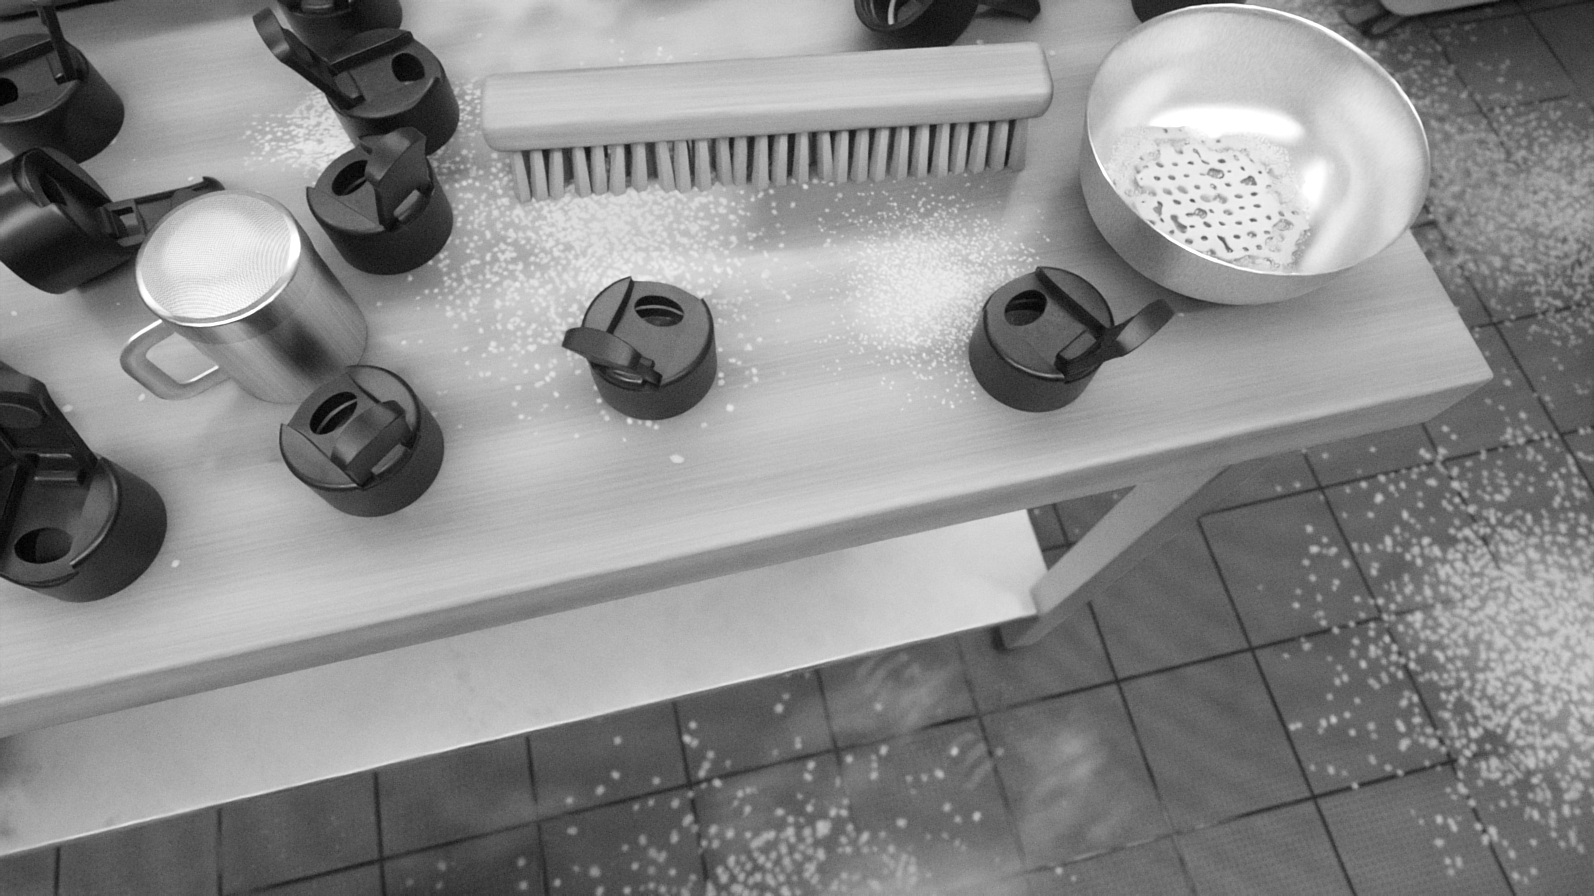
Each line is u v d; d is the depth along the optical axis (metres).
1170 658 1.356
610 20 0.610
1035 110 0.514
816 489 0.490
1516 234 1.637
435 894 1.232
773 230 0.550
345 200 0.515
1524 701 1.338
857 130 0.532
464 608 0.475
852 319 0.529
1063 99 0.589
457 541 0.478
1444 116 1.734
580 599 0.508
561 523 0.482
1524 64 1.783
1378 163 0.514
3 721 0.470
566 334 0.425
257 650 0.460
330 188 0.518
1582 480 1.466
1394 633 1.373
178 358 0.515
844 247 0.546
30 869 1.239
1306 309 0.534
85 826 1.055
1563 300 1.588
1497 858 1.263
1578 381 1.531
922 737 1.312
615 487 0.490
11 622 0.461
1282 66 0.538
